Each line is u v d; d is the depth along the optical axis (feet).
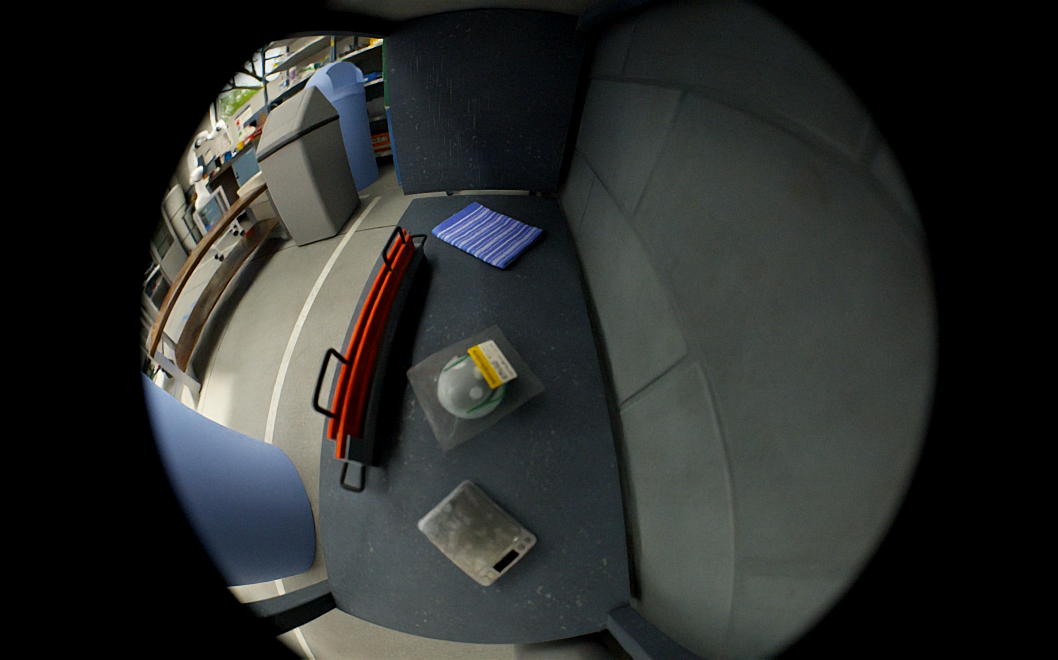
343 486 0.654
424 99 1.203
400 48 0.680
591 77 1.214
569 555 0.764
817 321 0.271
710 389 0.628
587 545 0.796
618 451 1.230
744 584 0.240
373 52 1.870
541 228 1.921
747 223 0.437
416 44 0.700
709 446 0.589
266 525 0.483
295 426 1.449
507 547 0.725
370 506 0.738
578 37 0.839
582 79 1.404
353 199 3.176
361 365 0.853
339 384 0.760
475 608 0.556
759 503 0.343
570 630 0.514
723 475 0.503
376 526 0.692
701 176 0.562
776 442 0.352
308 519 0.974
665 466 0.799
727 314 0.556
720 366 0.584
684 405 0.739
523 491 0.915
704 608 0.308
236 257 1.838
